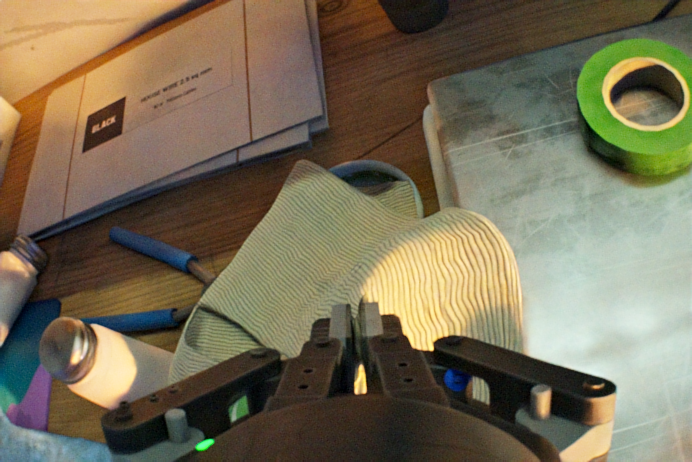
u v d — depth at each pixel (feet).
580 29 1.397
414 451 0.238
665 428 0.642
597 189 0.825
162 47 1.901
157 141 1.684
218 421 0.498
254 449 0.255
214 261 1.472
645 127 0.773
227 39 1.785
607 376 0.705
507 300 0.723
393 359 0.492
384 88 1.529
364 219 1.203
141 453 0.432
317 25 1.693
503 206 0.868
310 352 0.563
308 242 1.205
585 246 0.795
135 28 2.067
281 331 1.098
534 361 0.496
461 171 0.921
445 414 0.278
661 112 0.837
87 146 1.808
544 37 1.424
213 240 1.504
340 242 1.186
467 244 0.773
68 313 1.582
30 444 1.345
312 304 1.071
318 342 0.574
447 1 1.553
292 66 1.619
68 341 1.050
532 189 0.863
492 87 0.971
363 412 0.270
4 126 2.076
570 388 0.438
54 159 1.855
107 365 1.100
